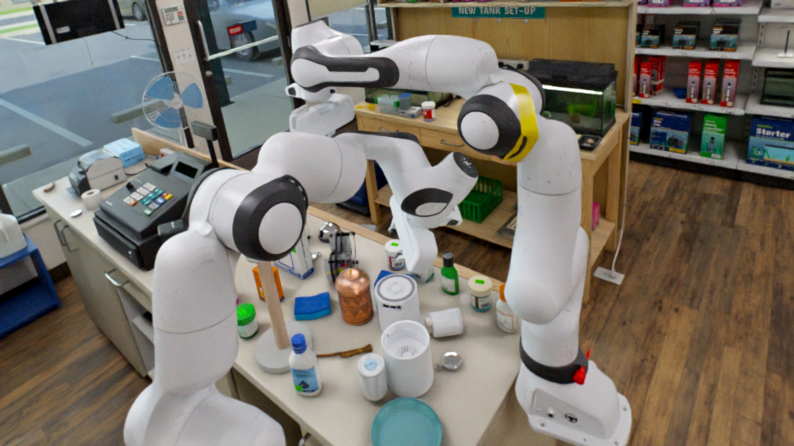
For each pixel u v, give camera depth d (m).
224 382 1.425
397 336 1.134
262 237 0.617
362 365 1.059
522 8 2.685
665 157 3.488
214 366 0.634
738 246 2.656
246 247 0.619
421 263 1.047
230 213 0.640
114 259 1.729
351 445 0.986
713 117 3.231
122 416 2.148
